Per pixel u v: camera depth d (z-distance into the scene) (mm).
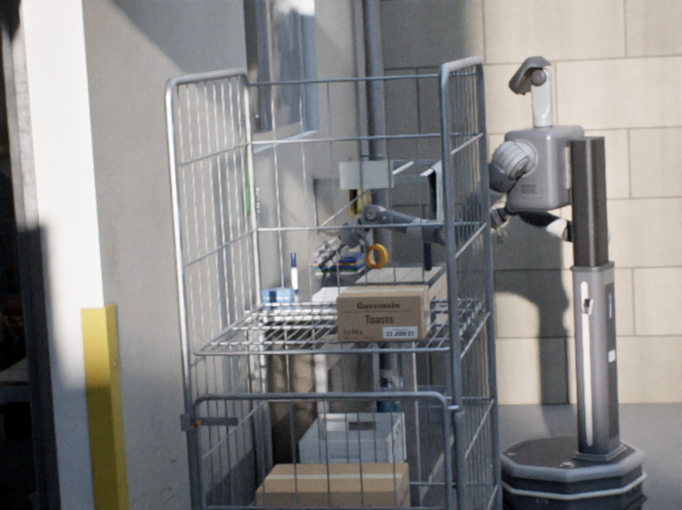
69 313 4227
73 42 4125
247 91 5011
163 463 4651
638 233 7557
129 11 4464
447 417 4213
